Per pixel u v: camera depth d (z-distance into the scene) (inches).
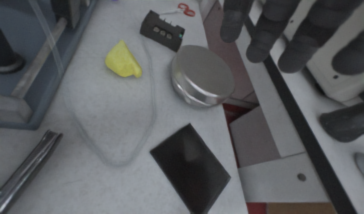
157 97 11.96
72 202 6.87
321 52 11.13
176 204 8.72
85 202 7.06
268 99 10.86
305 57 2.95
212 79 11.65
